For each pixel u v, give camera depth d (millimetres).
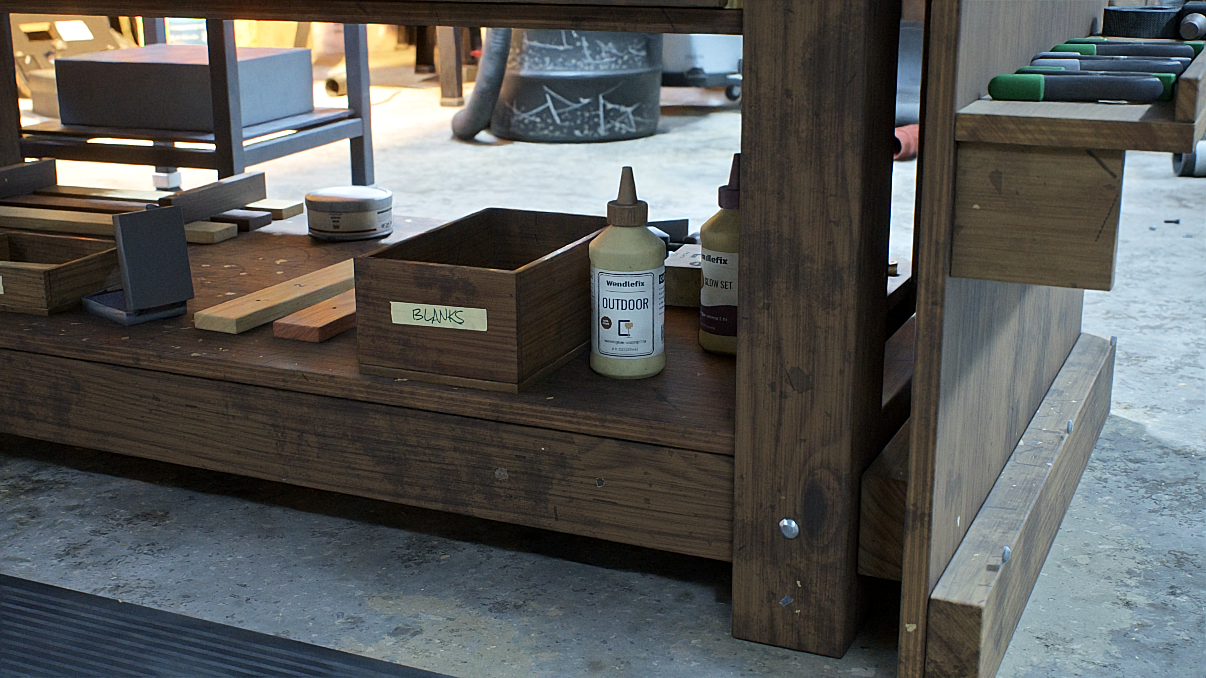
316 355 1341
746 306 1099
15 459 1569
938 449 1020
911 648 1058
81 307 1507
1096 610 1220
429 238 1359
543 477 1228
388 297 1257
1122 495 1454
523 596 1251
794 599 1143
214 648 1164
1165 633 1181
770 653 1154
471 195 2969
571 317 1312
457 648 1165
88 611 1223
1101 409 1596
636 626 1198
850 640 1156
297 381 1301
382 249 1294
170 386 1370
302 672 1124
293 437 1325
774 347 1098
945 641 1046
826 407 1093
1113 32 1463
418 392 1252
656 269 1251
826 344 1081
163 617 1216
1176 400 1728
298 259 1704
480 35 6483
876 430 1158
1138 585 1263
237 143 2191
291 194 2992
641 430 1173
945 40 944
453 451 1258
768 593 1151
